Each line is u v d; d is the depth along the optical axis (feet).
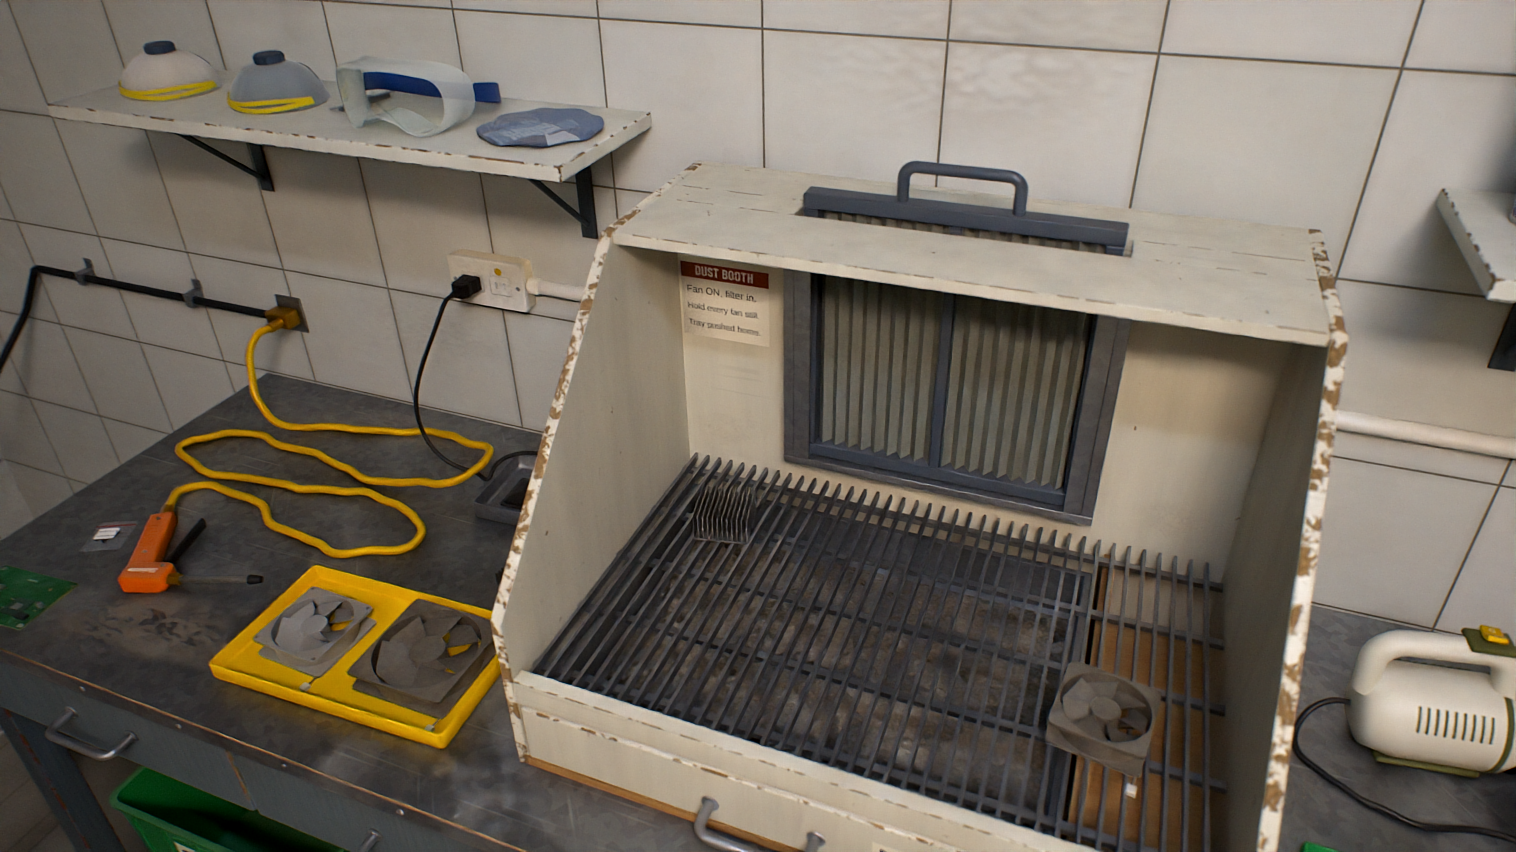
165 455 4.728
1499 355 3.085
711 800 2.882
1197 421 3.154
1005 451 3.414
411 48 4.038
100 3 4.550
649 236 3.054
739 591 3.332
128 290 5.411
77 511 4.364
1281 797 2.235
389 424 4.933
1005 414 3.318
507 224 4.300
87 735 3.926
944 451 3.489
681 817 3.009
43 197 5.403
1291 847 2.897
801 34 3.417
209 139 4.717
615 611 3.272
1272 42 2.914
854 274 2.848
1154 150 3.179
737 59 3.546
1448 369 3.175
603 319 3.135
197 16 4.374
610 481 3.383
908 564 3.408
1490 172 2.872
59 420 6.486
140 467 4.646
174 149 4.839
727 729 2.884
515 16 3.791
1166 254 2.870
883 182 3.435
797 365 3.473
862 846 2.736
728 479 3.910
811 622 3.608
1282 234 2.981
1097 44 3.089
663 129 3.793
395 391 5.108
